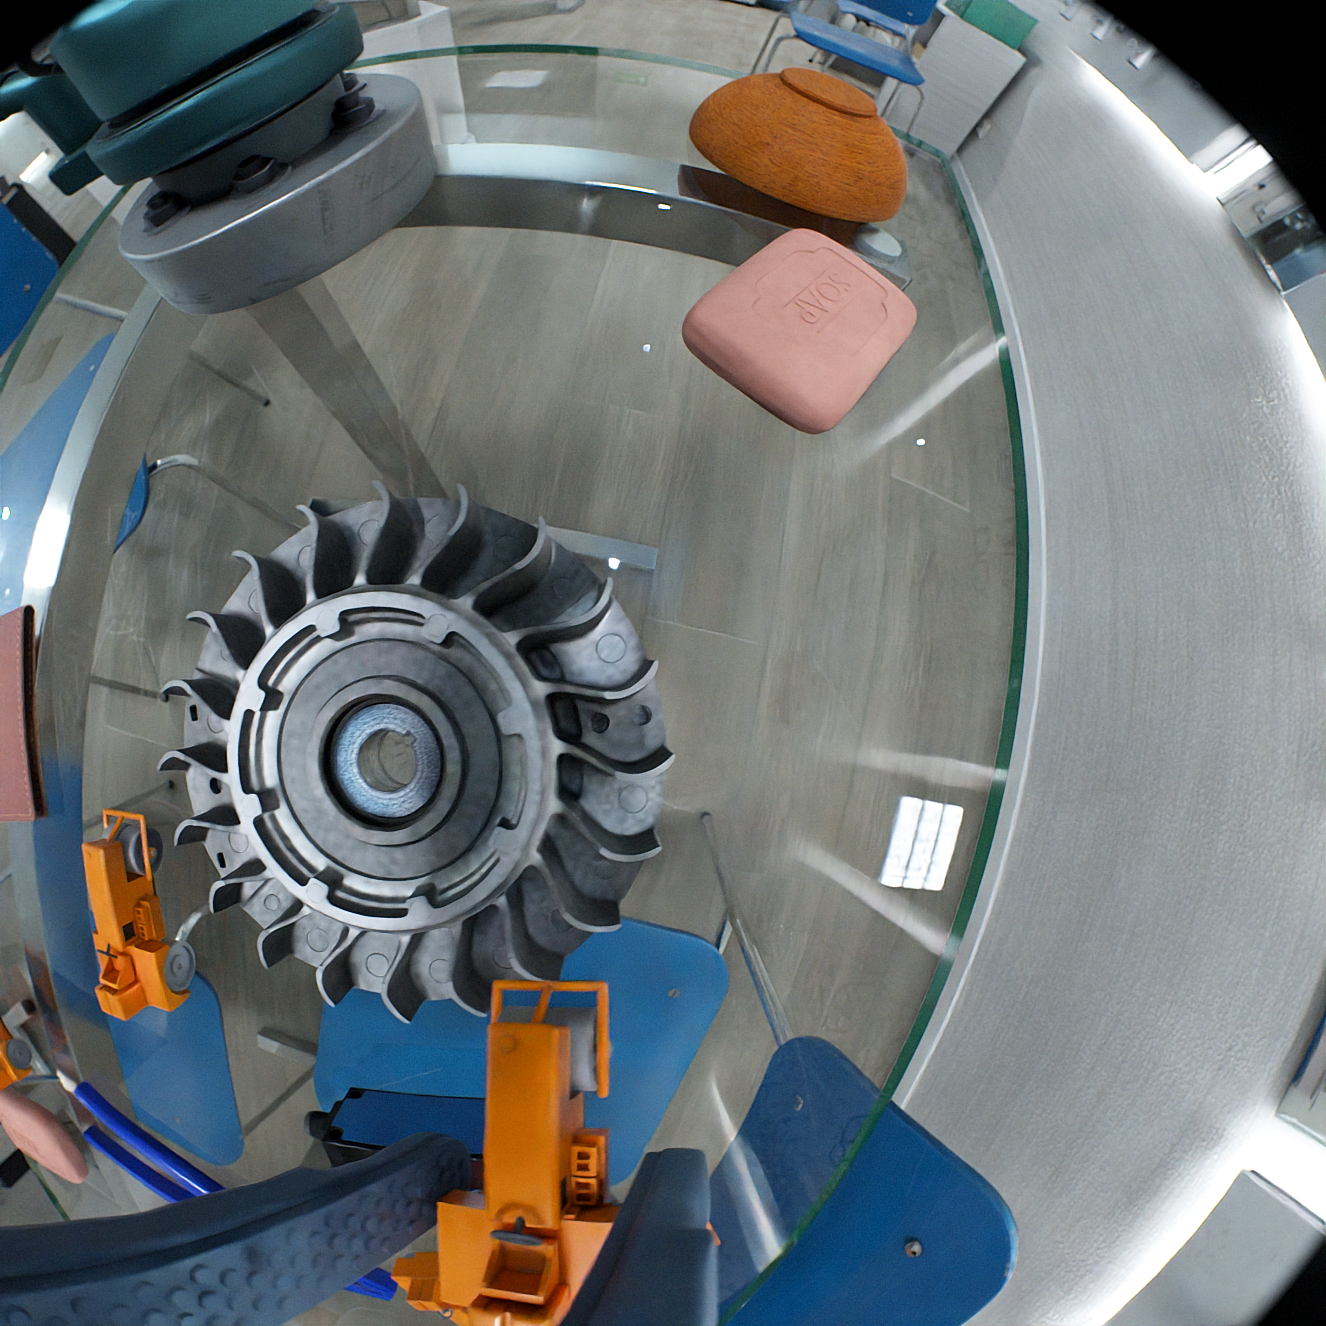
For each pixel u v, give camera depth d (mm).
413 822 126
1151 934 459
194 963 148
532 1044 77
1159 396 429
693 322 127
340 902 121
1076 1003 565
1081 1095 466
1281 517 234
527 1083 73
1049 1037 594
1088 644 705
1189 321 281
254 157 75
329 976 125
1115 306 451
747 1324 208
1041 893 736
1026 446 842
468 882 125
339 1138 127
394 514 118
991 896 861
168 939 140
